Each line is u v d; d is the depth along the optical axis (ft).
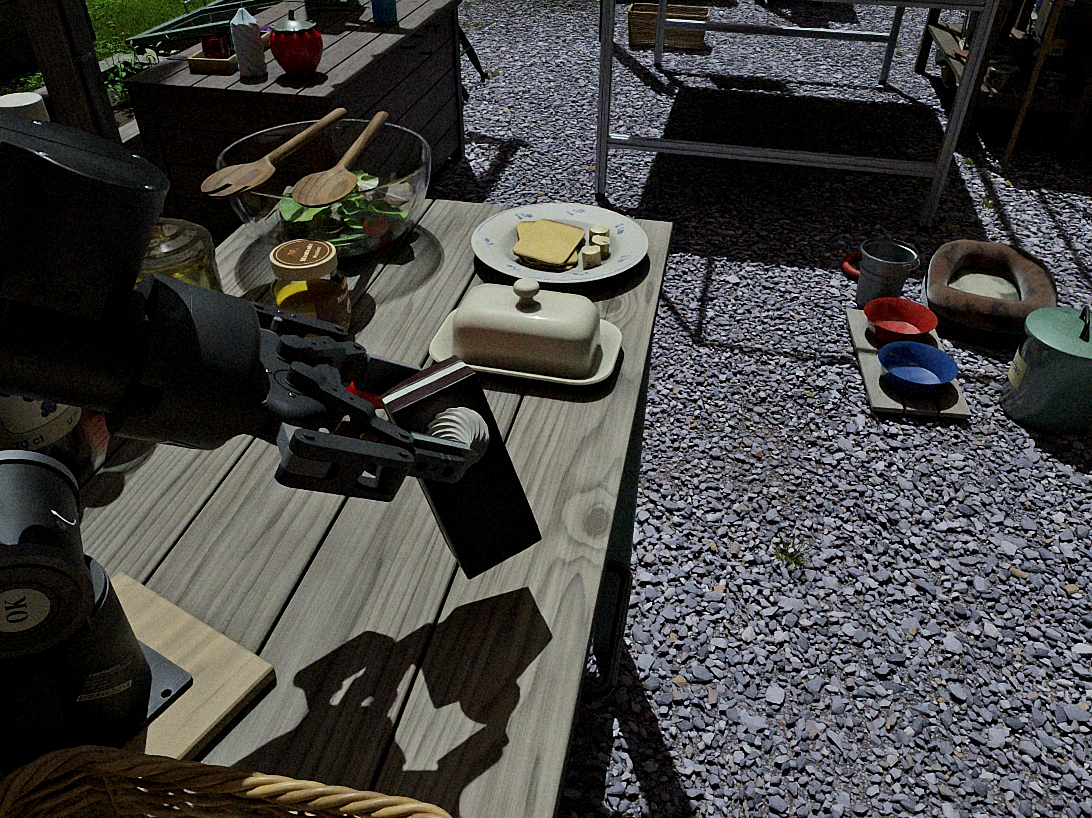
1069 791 4.141
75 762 1.243
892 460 6.042
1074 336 5.999
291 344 1.399
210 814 1.269
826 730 4.374
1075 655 4.738
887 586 5.162
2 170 1.005
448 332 2.612
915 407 6.391
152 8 16.335
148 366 1.161
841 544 5.429
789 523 5.547
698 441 6.168
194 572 1.887
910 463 6.015
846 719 4.399
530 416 2.348
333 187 2.731
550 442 2.260
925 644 4.776
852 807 4.055
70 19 6.053
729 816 4.021
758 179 10.152
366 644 1.741
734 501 5.734
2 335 1.084
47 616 1.284
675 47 14.551
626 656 4.694
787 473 5.946
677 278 8.144
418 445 1.405
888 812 4.024
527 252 2.981
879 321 7.350
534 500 2.083
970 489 5.815
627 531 4.104
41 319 1.109
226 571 1.891
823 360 7.018
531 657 1.719
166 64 7.309
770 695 4.503
